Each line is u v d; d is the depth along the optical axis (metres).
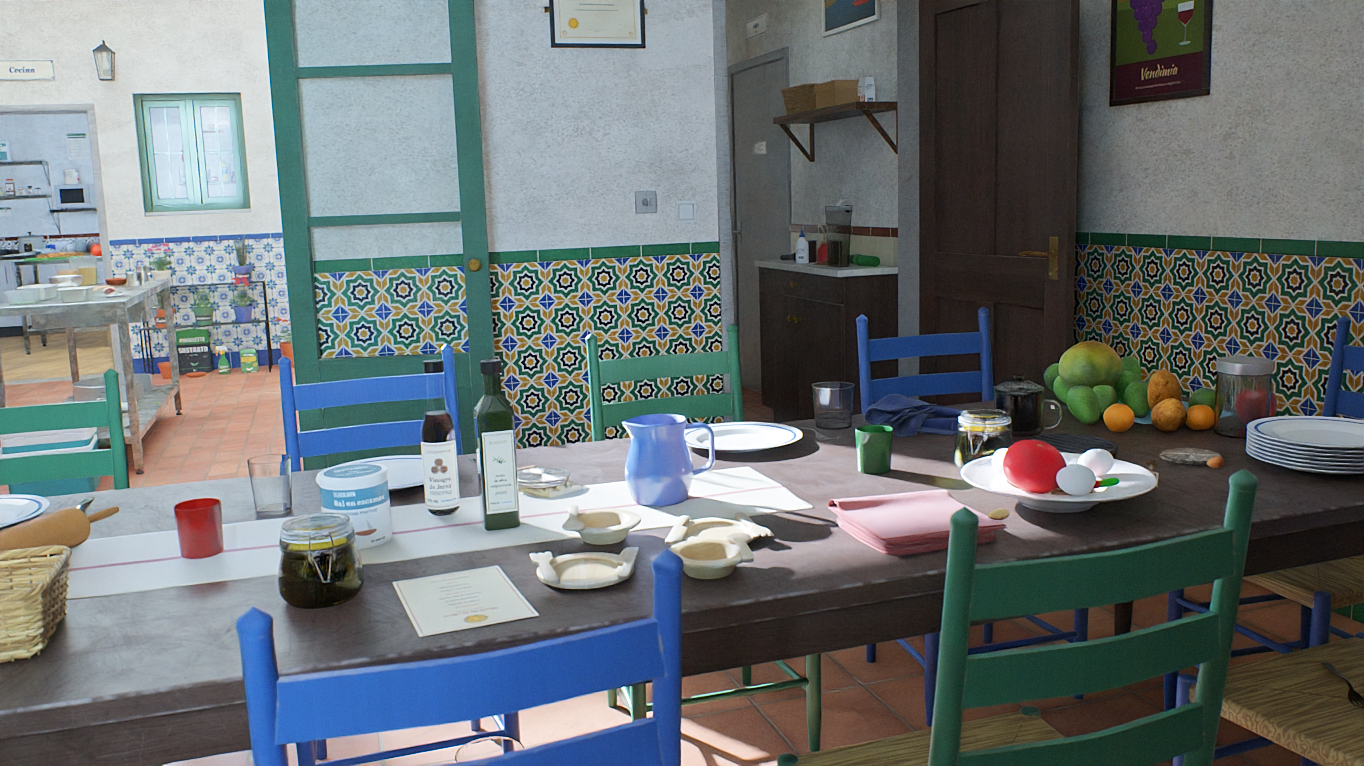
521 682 0.968
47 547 1.418
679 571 1.009
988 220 4.171
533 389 4.165
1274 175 3.273
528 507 1.859
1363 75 2.960
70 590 1.511
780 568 1.517
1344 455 1.825
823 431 2.373
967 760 1.197
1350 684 1.720
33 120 12.150
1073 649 1.182
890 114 5.159
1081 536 1.608
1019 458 1.721
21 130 12.127
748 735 2.587
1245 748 1.854
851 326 5.106
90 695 1.178
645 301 4.255
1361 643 1.903
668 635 1.021
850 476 1.992
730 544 1.536
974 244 4.283
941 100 4.386
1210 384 3.574
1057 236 3.837
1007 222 4.093
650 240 4.237
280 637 1.327
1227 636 1.261
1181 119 3.611
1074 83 3.720
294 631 1.345
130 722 1.241
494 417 1.703
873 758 1.584
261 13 8.619
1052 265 3.867
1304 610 2.626
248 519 1.840
